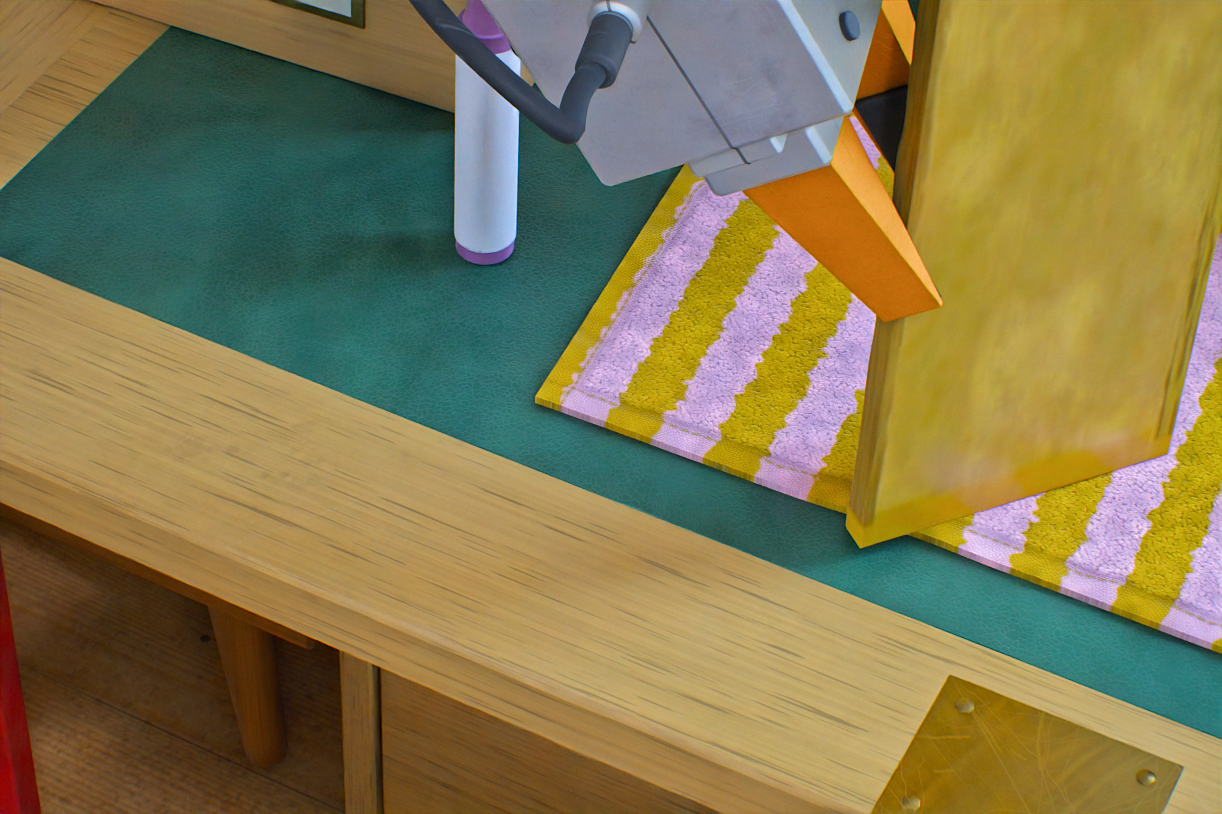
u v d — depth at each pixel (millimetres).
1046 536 729
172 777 1604
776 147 601
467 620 705
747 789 679
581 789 1346
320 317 780
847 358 773
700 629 706
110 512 731
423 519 729
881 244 642
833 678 696
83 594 1700
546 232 809
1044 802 671
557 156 833
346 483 737
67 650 1668
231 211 810
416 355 771
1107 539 729
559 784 1352
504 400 760
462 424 753
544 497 736
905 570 722
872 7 608
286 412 754
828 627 708
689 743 681
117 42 865
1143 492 741
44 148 827
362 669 1365
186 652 1671
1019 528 730
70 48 862
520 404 759
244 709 1584
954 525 730
